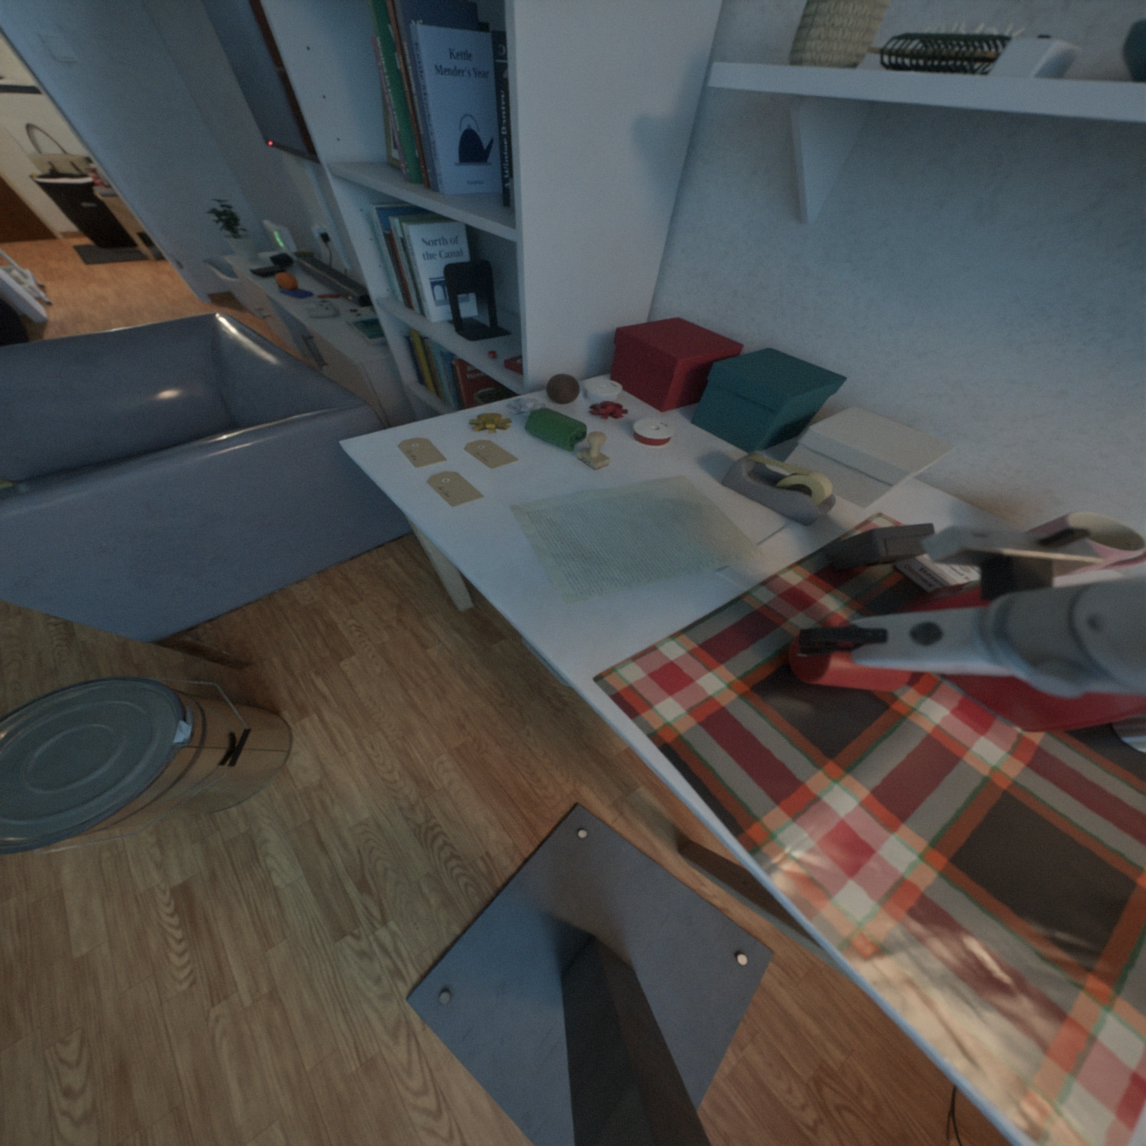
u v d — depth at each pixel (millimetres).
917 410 602
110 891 797
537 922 791
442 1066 679
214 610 866
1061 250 425
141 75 1902
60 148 2874
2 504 532
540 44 435
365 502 891
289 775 941
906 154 462
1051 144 393
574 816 908
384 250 1019
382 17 603
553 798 939
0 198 3025
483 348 971
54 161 2848
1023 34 370
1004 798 349
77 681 1053
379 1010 716
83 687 708
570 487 584
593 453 600
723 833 323
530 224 574
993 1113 240
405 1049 689
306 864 840
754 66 394
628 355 713
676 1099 445
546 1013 715
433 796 929
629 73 495
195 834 862
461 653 1160
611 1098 433
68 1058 665
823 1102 676
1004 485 580
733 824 326
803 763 358
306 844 861
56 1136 617
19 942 746
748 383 583
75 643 1119
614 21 451
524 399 699
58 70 1792
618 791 956
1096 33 346
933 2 393
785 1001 749
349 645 1157
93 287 2715
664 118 554
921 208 479
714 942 786
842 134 467
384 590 1284
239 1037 688
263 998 718
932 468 633
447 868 847
